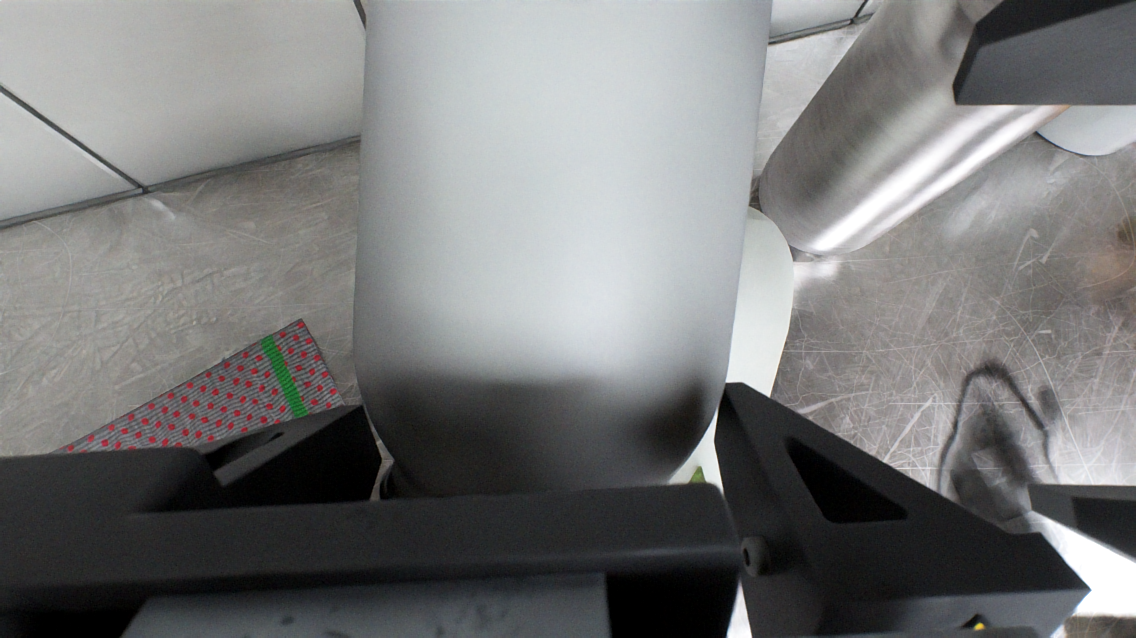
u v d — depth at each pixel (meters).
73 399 0.260
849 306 0.289
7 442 0.253
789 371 0.278
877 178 0.216
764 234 0.213
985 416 0.274
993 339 0.287
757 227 0.214
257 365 0.264
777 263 0.213
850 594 0.064
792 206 0.264
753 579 0.090
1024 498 0.265
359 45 0.251
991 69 0.081
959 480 0.265
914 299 0.292
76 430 0.256
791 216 0.268
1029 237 0.305
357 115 0.293
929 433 0.272
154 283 0.277
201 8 0.212
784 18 0.327
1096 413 0.278
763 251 0.211
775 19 0.325
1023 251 0.302
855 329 0.285
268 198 0.293
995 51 0.077
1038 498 0.074
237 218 0.289
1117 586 0.255
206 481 0.058
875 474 0.079
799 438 0.087
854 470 0.080
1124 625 0.250
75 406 0.259
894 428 0.272
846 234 0.258
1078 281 0.298
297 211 0.292
